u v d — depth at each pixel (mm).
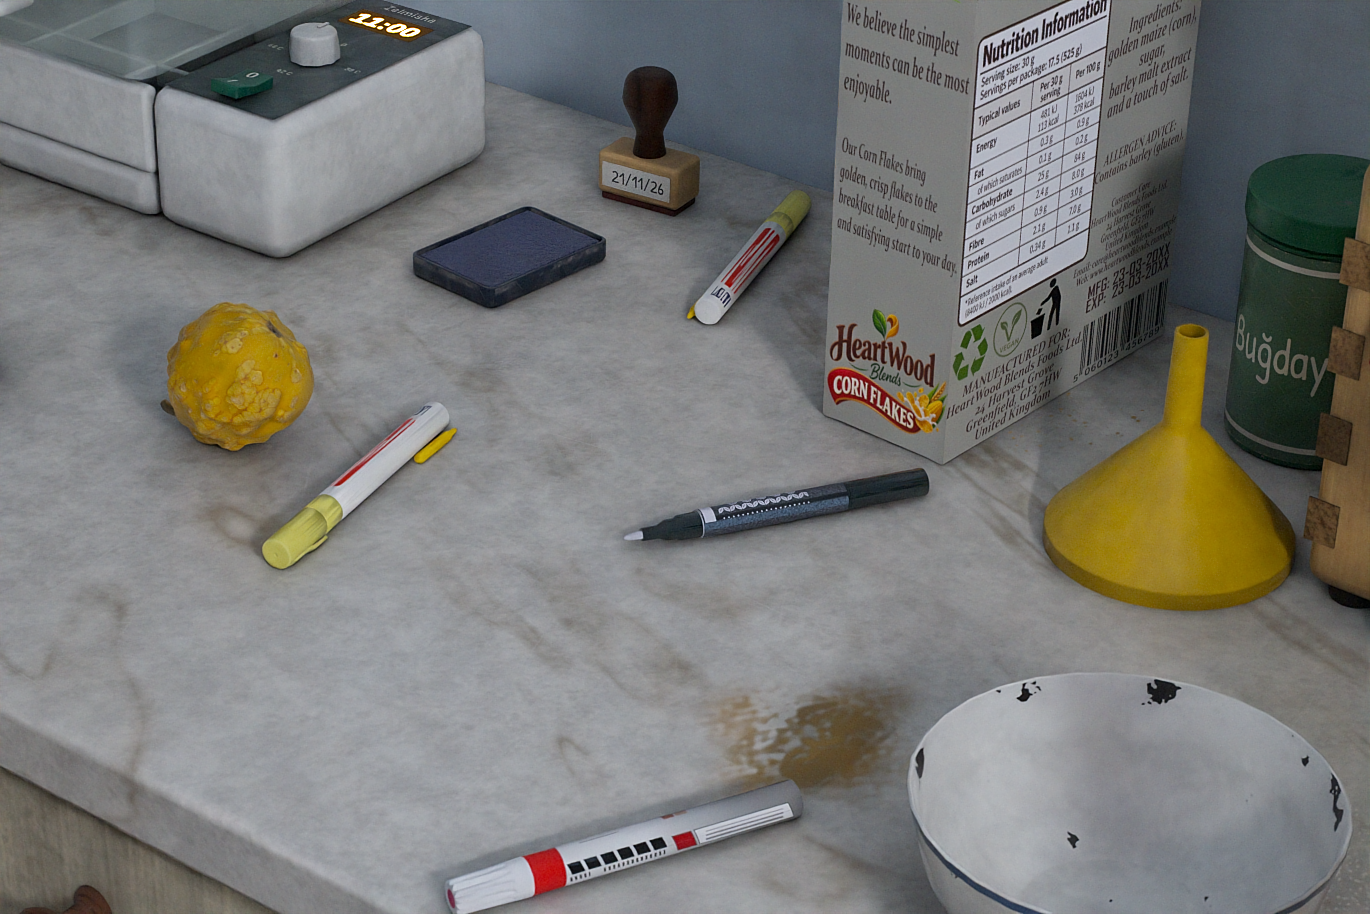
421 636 1287
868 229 1398
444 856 1157
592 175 1693
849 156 1389
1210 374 1505
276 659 1270
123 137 1613
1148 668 1278
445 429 1441
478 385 1480
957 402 1411
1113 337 1502
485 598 1314
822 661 1277
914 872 1154
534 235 1600
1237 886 1129
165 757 1208
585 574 1333
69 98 1625
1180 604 1315
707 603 1314
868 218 1395
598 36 1760
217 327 1376
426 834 1168
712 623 1301
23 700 1240
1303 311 1386
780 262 1603
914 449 1429
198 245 1606
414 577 1328
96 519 1364
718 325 1539
